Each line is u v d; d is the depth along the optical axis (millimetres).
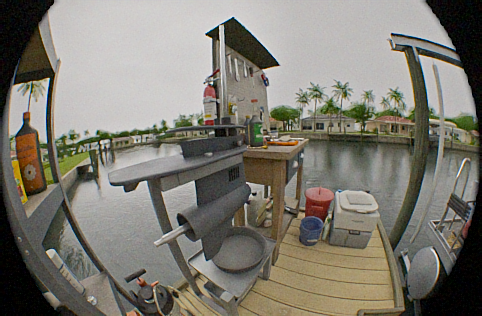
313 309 397
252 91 1141
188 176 283
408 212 792
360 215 716
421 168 676
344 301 364
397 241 851
